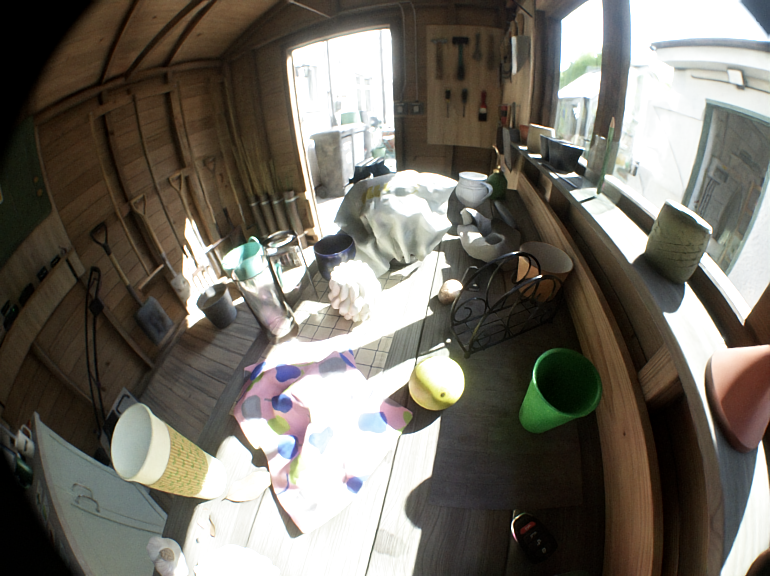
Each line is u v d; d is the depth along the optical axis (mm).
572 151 424
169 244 1358
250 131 1697
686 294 155
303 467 224
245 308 1740
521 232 670
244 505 196
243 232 2231
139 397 1020
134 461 116
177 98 944
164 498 605
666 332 132
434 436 285
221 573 81
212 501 186
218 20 618
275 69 1290
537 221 678
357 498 225
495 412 304
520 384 332
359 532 194
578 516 183
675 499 121
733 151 783
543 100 654
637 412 194
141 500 423
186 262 1482
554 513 194
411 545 184
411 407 316
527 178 814
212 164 1600
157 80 670
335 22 989
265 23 953
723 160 933
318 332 412
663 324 137
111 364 834
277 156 1871
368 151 4326
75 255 498
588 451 244
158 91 708
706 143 808
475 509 213
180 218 1419
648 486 131
